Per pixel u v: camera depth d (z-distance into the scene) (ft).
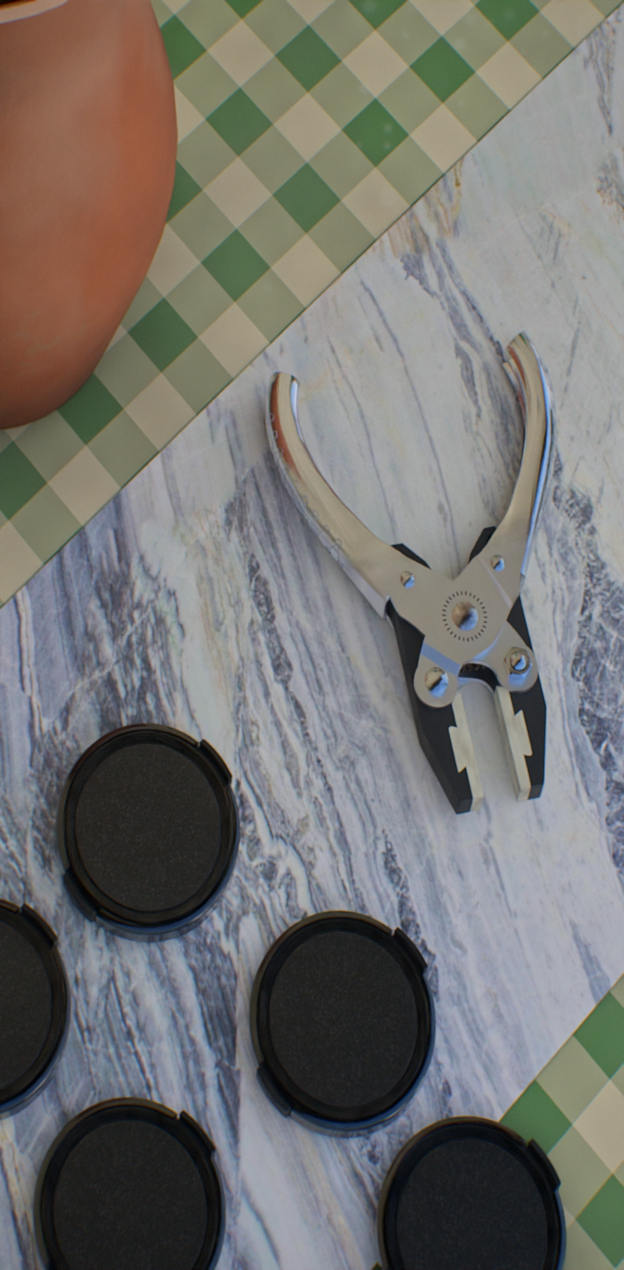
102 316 3.209
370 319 3.500
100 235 3.122
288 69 3.639
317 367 3.465
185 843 3.174
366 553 3.313
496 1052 3.143
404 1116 3.103
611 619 3.369
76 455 3.388
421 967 3.147
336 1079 3.083
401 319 3.504
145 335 3.462
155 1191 3.014
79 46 2.957
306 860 3.211
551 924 3.209
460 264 3.544
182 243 3.519
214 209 3.543
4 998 3.082
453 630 3.281
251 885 3.192
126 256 3.173
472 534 3.395
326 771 3.256
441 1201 3.039
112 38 3.020
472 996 3.166
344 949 3.143
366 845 3.225
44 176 3.041
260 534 3.368
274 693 3.288
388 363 3.477
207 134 3.587
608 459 3.455
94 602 3.311
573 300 3.540
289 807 3.234
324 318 3.494
